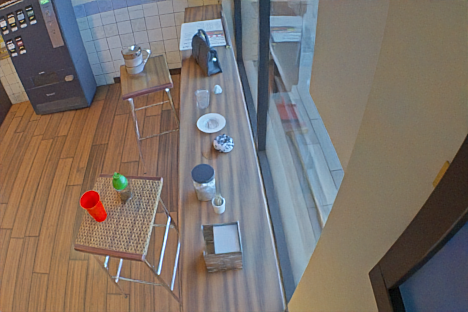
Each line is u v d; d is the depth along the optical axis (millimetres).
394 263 196
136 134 2199
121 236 1254
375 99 255
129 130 2848
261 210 1059
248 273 906
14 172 2555
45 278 1844
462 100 140
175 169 2505
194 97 1496
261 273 904
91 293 1794
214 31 1963
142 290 1825
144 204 1367
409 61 191
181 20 2961
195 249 970
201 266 929
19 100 3348
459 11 124
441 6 139
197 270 920
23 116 3155
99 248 1211
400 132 219
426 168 186
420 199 196
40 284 1807
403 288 198
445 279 146
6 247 1995
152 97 3169
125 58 1923
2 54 2714
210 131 1309
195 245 980
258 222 1028
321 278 463
